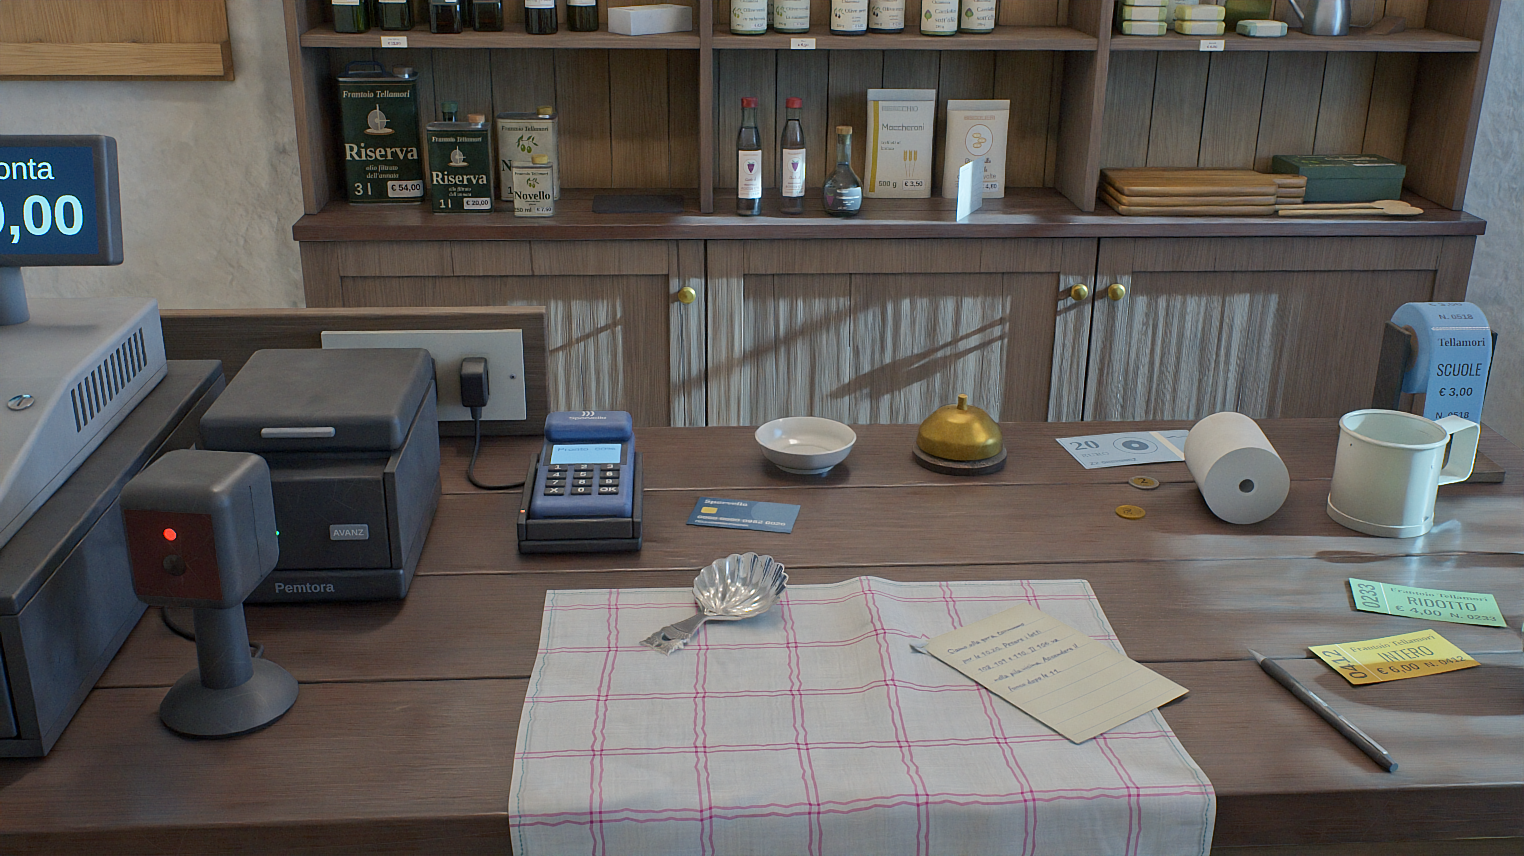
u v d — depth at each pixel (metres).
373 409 1.040
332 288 2.836
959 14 2.896
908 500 1.234
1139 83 3.119
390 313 1.309
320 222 2.800
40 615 0.860
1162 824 0.845
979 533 1.175
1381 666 0.987
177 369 1.190
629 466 1.196
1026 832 0.839
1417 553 1.152
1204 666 0.986
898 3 2.849
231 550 0.848
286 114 3.041
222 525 0.840
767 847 0.835
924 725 0.912
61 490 0.964
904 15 3.036
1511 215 3.304
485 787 0.849
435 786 0.849
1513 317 3.394
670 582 1.090
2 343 1.042
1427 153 3.107
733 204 2.987
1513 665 0.992
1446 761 0.885
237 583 0.857
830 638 1.012
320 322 1.306
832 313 2.932
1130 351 3.005
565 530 1.120
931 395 3.010
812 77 3.069
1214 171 3.061
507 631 1.019
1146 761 0.877
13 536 0.899
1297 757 0.887
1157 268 2.936
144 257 3.129
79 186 1.049
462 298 2.869
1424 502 1.171
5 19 2.924
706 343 2.949
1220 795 0.853
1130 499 1.242
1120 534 1.177
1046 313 2.963
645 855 0.834
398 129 2.892
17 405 0.947
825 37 2.811
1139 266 2.932
